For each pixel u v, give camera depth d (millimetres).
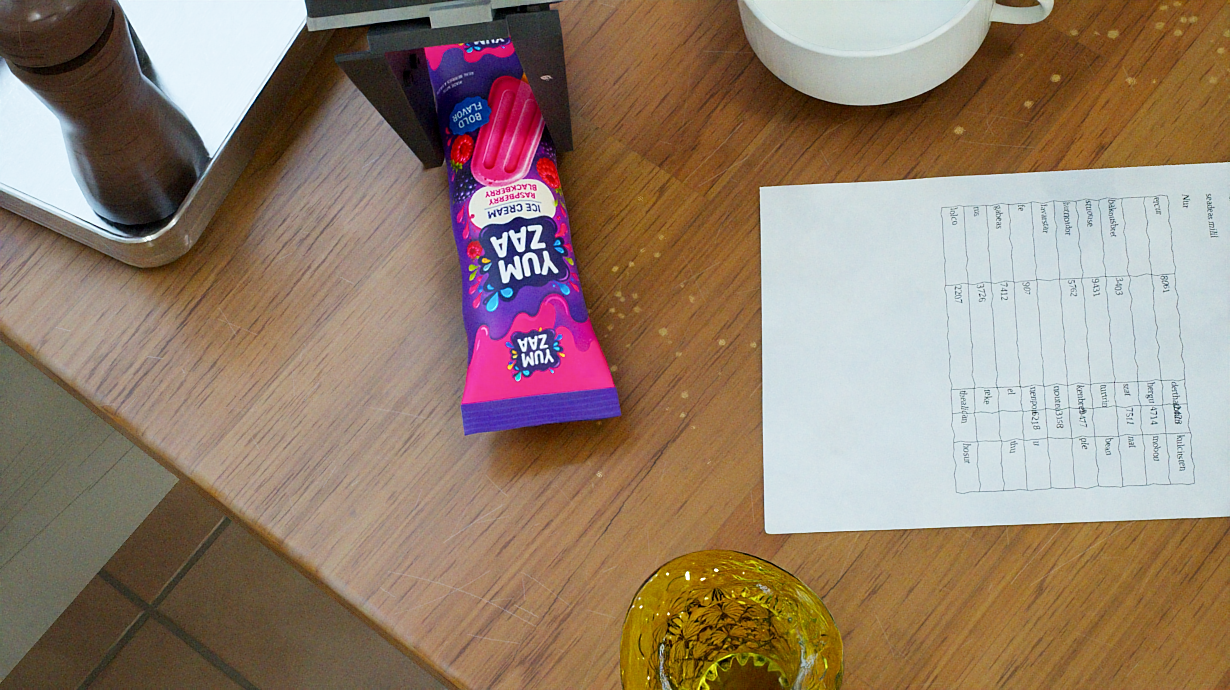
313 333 1004
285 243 1024
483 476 968
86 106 956
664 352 982
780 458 955
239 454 985
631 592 940
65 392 1635
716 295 990
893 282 982
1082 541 927
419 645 941
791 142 1016
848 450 954
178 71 1063
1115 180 989
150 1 1081
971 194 994
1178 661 903
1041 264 977
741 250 997
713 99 1030
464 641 939
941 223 990
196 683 1750
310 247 1022
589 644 933
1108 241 978
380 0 922
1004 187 994
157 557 1795
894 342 971
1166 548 922
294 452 982
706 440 963
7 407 1590
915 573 930
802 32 1028
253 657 1753
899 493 944
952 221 990
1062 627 914
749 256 996
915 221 992
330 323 1006
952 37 973
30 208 1022
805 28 1030
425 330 999
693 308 989
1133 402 948
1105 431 944
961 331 969
